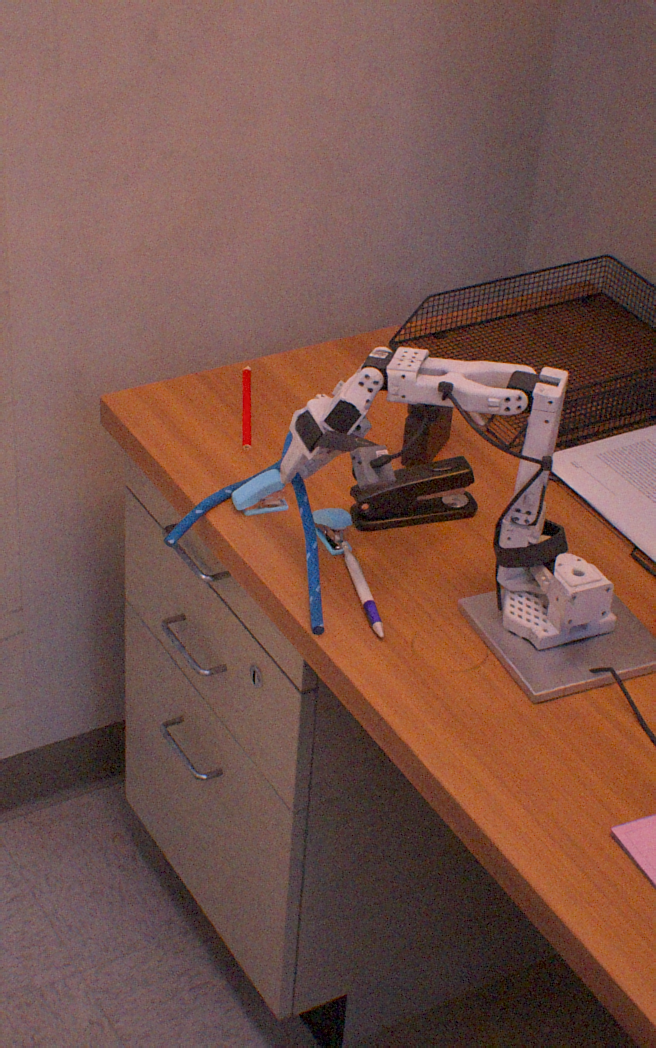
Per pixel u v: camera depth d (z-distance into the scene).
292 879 2.058
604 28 2.266
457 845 2.186
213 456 2.015
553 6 2.327
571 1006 2.367
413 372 1.686
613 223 2.346
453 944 2.295
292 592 1.824
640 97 2.239
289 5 2.126
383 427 2.086
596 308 2.343
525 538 1.746
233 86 2.145
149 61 2.071
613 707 1.712
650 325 2.324
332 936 2.153
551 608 1.755
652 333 2.307
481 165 2.405
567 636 1.759
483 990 2.379
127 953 2.391
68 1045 2.266
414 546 1.901
